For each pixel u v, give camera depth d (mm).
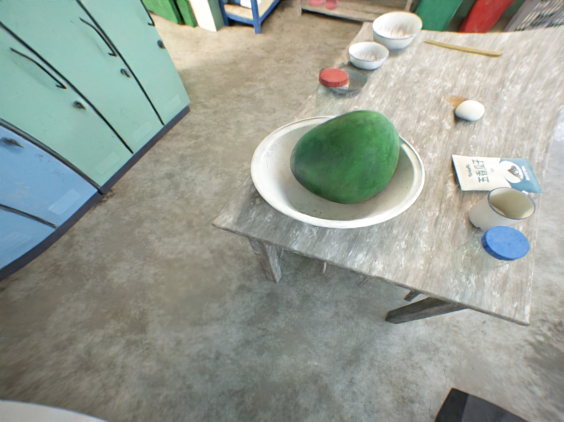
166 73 1535
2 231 1194
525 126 824
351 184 551
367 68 924
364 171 533
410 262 614
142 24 1351
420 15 2243
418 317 974
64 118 1191
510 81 920
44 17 1112
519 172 704
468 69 956
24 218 1224
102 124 1332
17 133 1131
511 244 495
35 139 1152
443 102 875
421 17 2250
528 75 927
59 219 1345
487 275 600
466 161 725
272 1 2406
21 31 1077
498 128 821
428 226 658
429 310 844
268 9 2384
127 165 1621
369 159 522
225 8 2342
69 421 1013
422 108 859
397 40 947
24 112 1101
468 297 577
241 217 665
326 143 526
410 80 928
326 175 554
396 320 1149
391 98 880
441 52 1004
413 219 667
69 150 1251
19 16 1076
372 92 893
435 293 581
